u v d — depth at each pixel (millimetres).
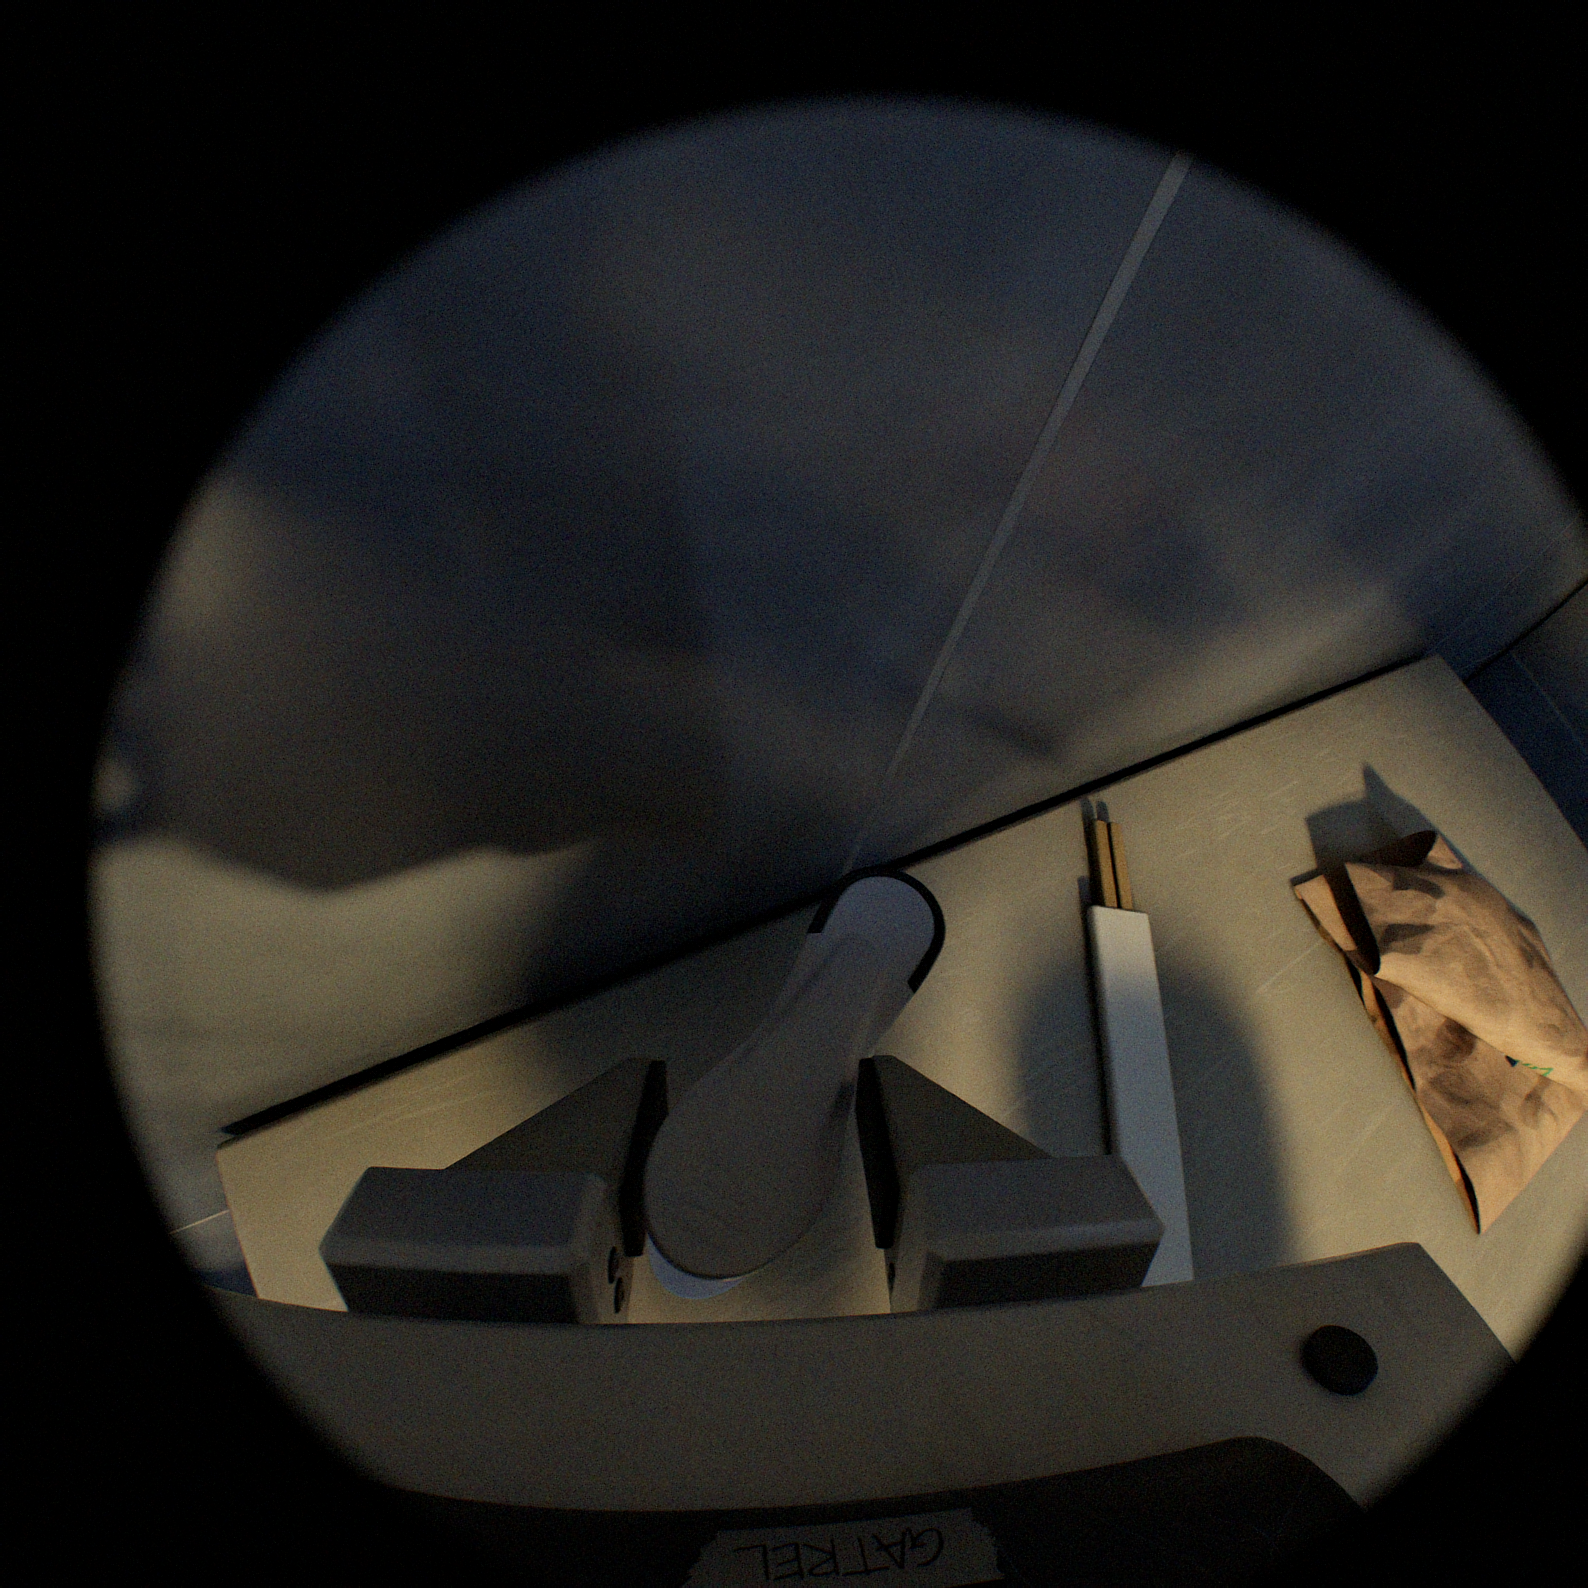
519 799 122
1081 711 225
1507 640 665
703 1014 216
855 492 100
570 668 102
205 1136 167
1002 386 94
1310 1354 51
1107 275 84
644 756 131
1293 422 134
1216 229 82
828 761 169
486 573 81
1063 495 123
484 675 94
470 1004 186
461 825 120
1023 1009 245
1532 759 739
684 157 51
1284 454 144
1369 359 124
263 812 92
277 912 112
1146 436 118
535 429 69
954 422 96
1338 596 251
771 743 149
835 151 56
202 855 91
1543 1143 276
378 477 64
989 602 143
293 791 92
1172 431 120
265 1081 161
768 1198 85
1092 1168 72
